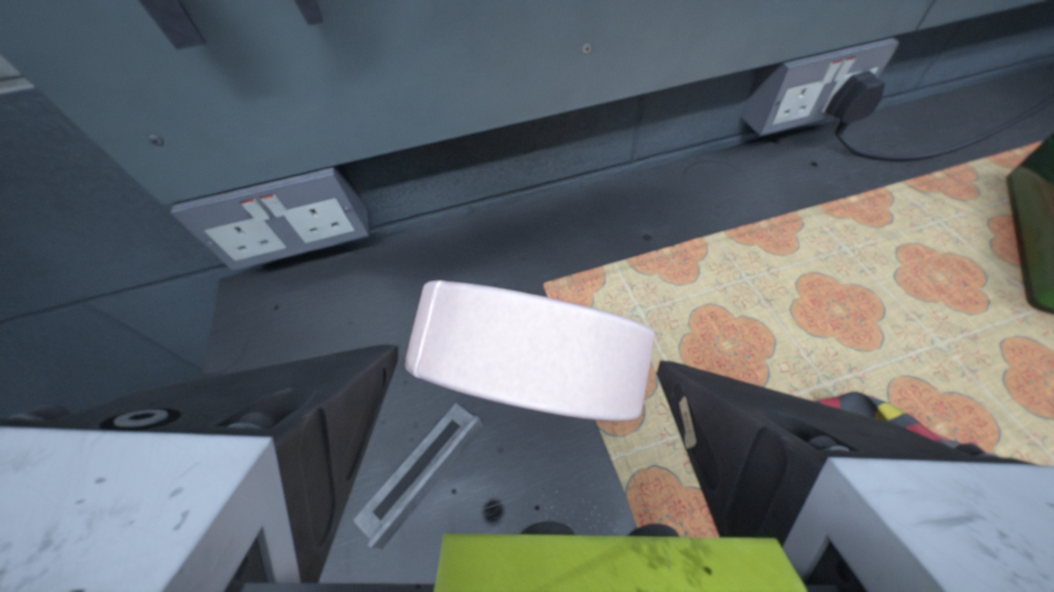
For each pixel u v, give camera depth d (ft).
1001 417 1.137
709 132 1.840
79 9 0.875
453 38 1.132
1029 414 1.138
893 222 1.558
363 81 1.148
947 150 1.744
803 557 0.212
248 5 0.951
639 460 1.124
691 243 1.553
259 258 1.466
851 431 0.253
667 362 0.407
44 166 1.178
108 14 0.894
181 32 0.875
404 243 1.640
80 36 0.907
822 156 1.798
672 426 1.171
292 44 1.033
